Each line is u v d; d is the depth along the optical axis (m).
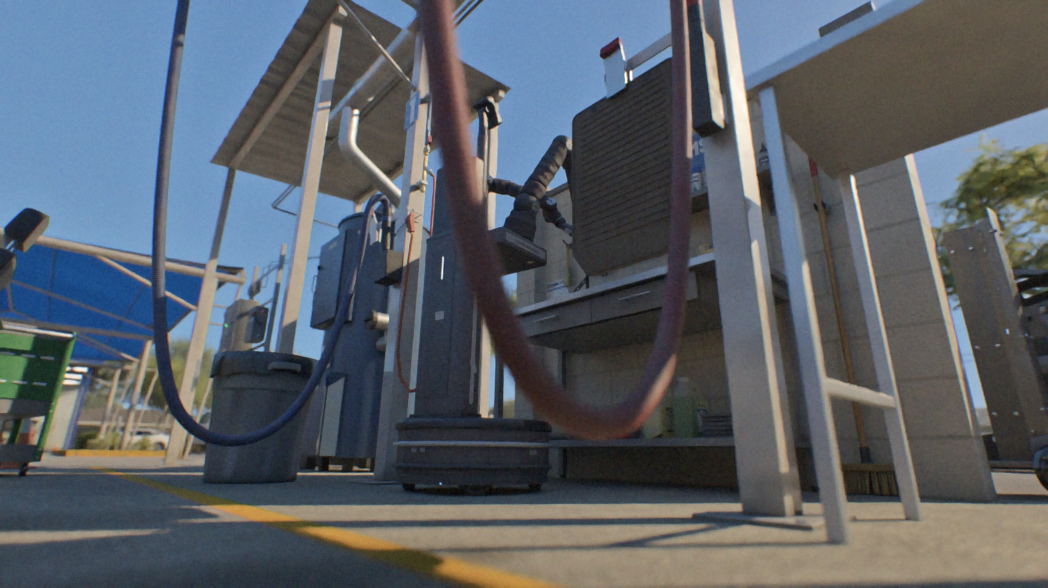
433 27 0.558
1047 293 2.111
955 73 1.076
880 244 2.047
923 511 1.358
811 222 2.361
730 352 1.260
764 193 2.487
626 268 3.111
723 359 2.533
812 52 1.036
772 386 1.186
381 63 3.538
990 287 2.236
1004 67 1.058
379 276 2.611
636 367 2.903
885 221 2.051
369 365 3.806
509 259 2.167
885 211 2.059
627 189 1.619
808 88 1.123
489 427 1.741
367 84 3.716
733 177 1.357
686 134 1.179
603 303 2.412
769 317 1.262
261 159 5.694
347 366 3.797
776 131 1.075
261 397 2.345
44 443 2.747
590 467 2.990
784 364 2.315
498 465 1.717
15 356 2.717
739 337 1.251
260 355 2.366
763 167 2.357
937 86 1.114
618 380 2.976
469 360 1.873
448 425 1.740
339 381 3.722
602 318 2.396
